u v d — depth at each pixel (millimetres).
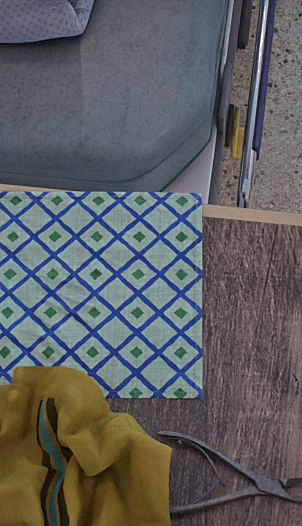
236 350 1448
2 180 1873
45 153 1830
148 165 1838
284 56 2689
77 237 1515
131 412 1418
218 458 1385
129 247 1508
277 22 2728
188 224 1519
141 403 1423
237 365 1440
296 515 1362
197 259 1498
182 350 1448
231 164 2576
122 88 1868
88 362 1445
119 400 1425
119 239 1513
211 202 1948
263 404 1418
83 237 1515
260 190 2548
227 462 1378
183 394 1425
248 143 1980
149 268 1495
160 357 1445
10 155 1835
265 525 1358
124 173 1831
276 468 1386
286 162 2575
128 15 1927
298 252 1500
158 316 1467
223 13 1965
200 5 1933
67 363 1445
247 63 2684
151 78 1875
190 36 1907
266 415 1413
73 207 1533
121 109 1852
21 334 1462
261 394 1424
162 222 1521
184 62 1887
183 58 1890
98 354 1449
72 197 1540
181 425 1410
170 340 1454
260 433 1404
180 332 1458
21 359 1448
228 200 2540
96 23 1922
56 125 1844
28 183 1871
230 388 1428
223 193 2547
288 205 2531
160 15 1925
